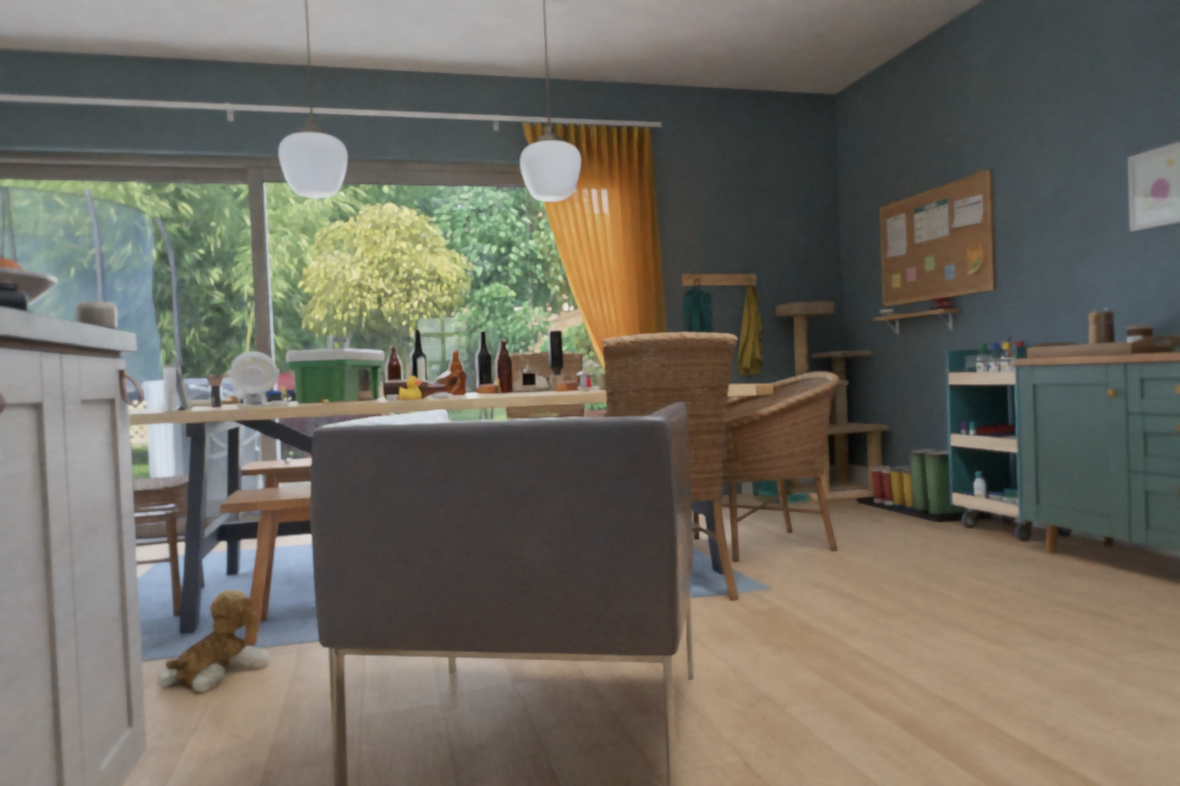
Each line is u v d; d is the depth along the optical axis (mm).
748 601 2764
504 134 4754
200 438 2716
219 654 2216
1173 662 2068
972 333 4173
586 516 1436
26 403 1139
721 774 1587
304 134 3216
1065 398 3111
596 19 4044
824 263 5292
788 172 5219
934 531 3785
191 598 2658
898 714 1826
